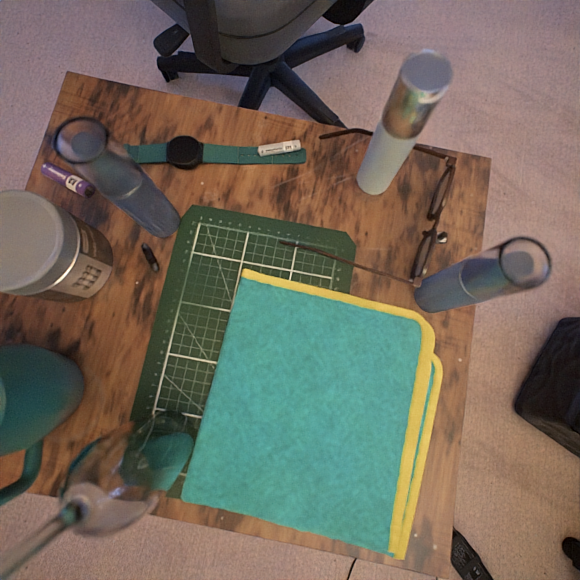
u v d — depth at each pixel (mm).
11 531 803
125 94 361
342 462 295
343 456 296
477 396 886
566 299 938
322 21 1071
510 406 884
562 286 944
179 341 316
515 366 902
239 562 803
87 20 1045
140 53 1032
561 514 843
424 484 303
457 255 341
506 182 994
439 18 1085
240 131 358
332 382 304
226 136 356
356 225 343
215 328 319
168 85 1017
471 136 1017
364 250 339
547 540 832
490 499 844
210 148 347
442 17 1086
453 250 342
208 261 330
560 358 821
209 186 346
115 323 319
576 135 1027
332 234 338
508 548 826
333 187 350
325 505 287
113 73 1018
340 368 306
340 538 289
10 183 949
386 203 348
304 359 307
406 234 343
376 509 289
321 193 348
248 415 297
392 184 352
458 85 1046
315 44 924
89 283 303
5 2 1045
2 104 989
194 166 343
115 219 337
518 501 845
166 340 315
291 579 801
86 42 1032
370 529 287
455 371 321
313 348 309
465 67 1057
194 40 515
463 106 1034
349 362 309
